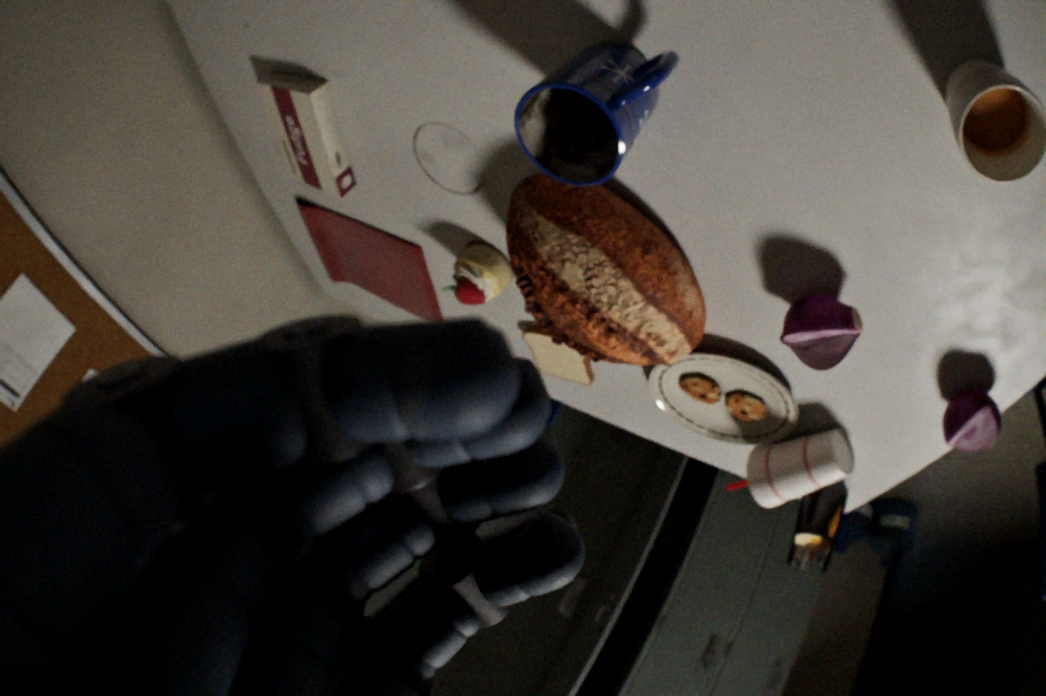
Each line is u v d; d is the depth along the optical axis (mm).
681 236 415
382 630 54
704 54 271
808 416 505
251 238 872
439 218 596
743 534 1587
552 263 421
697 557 1567
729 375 525
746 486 1703
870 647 1453
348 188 620
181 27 515
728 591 1463
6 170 362
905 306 317
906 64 189
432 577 61
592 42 308
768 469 531
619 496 1765
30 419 483
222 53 527
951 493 1396
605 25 291
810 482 482
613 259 390
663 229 421
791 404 483
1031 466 993
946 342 309
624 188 408
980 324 272
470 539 66
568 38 314
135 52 487
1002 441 1042
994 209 207
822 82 237
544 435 63
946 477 1355
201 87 632
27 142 380
